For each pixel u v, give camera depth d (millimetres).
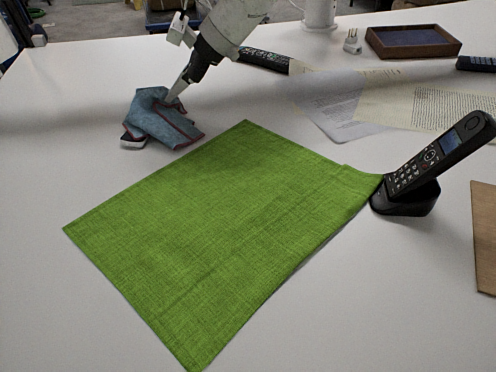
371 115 701
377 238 470
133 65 922
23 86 843
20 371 361
